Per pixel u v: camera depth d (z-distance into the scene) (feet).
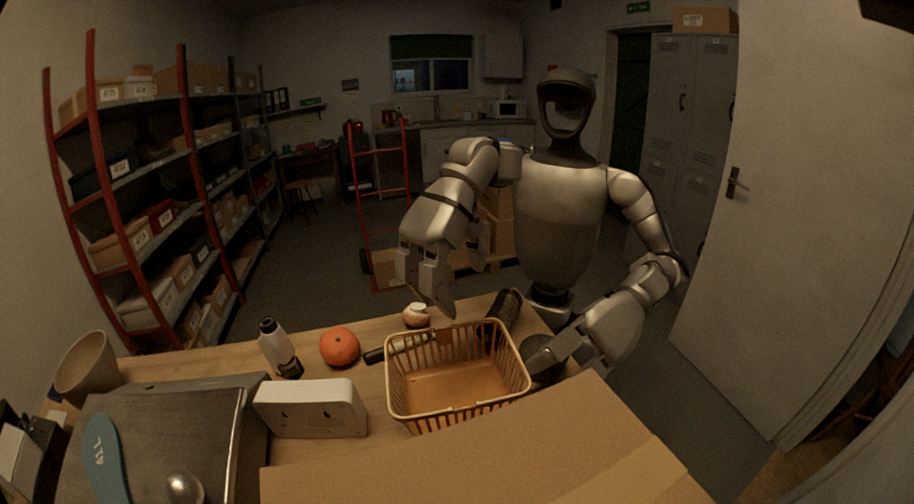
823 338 2.221
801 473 2.134
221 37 6.429
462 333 1.728
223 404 0.809
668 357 4.898
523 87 13.498
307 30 9.302
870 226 1.532
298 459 0.968
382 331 1.726
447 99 13.050
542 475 0.640
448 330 1.400
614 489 0.579
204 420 0.721
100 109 1.468
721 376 3.977
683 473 0.574
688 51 4.392
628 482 0.589
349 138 5.796
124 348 2.631
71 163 1.519
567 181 1.917
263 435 0.955
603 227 9.908
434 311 1.898
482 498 0.590
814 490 0.603
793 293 2.723
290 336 1.631
